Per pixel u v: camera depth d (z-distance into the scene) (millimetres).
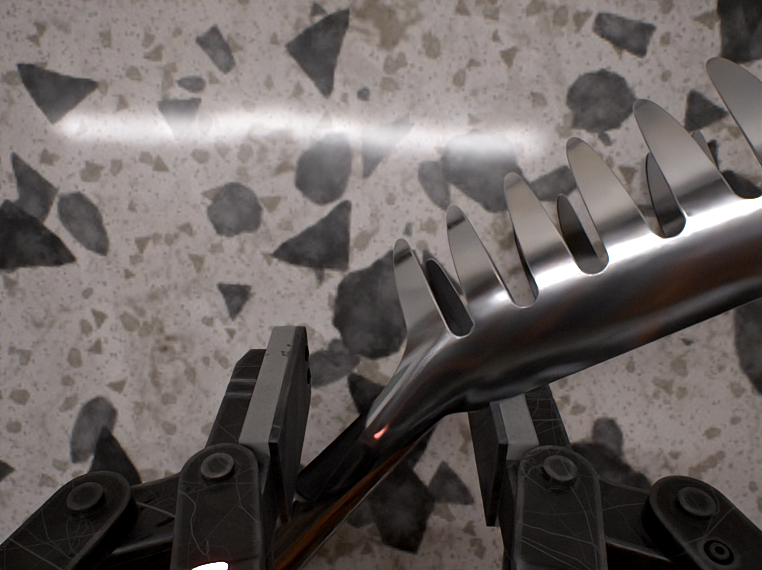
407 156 151
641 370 154
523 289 153
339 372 157
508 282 153
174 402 159
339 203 153
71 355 158
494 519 104
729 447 156
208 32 150
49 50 151
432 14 148
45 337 158
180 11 149
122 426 160
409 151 151
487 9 147
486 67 149
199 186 153
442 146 151
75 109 152
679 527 78
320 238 154
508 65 148
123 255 155
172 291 156
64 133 153
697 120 148
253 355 121
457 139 150
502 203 152
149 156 153
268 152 152
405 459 158
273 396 104
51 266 156
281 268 155
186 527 79
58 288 157
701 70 147
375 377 157
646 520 83
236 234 154
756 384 154
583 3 146
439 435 158
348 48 149
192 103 151
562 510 81
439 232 153
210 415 159
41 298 157
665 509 81
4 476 162
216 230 154
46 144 153
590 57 148
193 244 155
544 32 147
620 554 82
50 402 160
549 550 75
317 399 158
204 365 158
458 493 159
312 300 155
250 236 154
